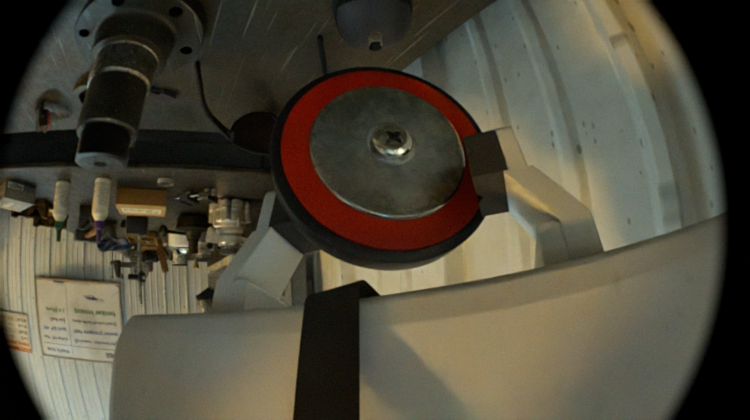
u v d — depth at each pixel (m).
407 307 0.059
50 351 1.981
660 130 0.133
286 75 0.328
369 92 0.103
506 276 0.055
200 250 0.921
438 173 0.096
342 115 0.099
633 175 0.169
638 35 0.142
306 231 0.090
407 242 0.089
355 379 0.051
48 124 0.251
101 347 2.327
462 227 0.093
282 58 0.296
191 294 2.924
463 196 0.096
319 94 0.102
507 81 0.269
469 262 0.316
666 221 0.134
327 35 0.267
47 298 2.078
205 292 2.386
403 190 0.092
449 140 0.101
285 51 0.285
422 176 0.095
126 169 0.431
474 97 0.308
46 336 1.990
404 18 0.209
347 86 0.104
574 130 0.212
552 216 0.064
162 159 0.488
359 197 0.090
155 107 0.344
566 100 0.215
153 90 0.302
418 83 0.110
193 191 0.590
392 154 0.093
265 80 0.332
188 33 0.212
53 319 2.079
